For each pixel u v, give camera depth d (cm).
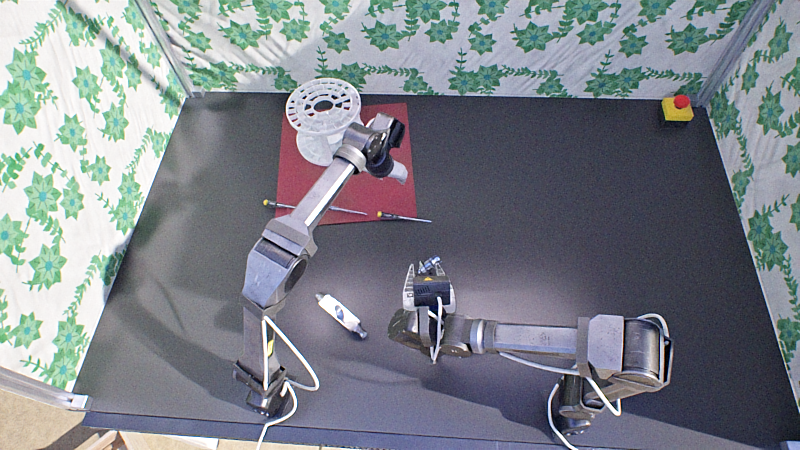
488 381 110.9
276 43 142.6
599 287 120.9
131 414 111.0
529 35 134.3
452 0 127.0
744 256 123.2
